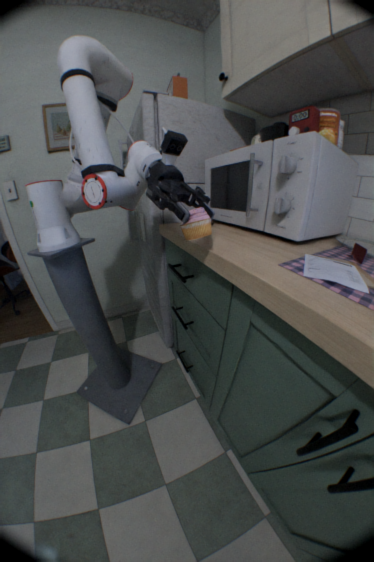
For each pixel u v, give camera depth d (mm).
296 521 201
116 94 341
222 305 371
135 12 477
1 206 732
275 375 259
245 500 385
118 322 1385
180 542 267
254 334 297
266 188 386
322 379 167
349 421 115
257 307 266
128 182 377
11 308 1502
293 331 205
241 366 359
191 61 786
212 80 832
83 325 583
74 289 514
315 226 358
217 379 491
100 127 278
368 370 104
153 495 415
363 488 72
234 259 285
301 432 201
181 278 467
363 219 434
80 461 495
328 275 209
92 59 219
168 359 1057
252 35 281
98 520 305
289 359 226
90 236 1097
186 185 316
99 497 382
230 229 528
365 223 431
